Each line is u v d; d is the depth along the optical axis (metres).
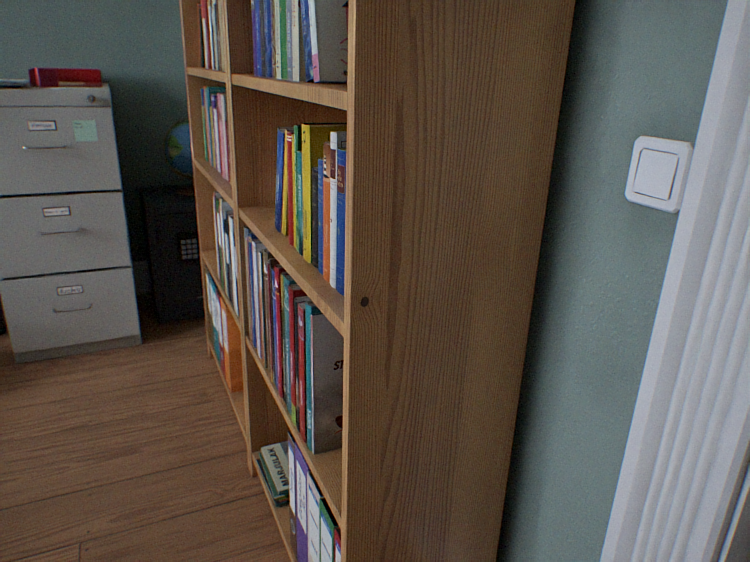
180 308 2.642
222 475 1.688
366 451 0.850
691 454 0.668
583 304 0.825
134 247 2.892
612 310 0.776
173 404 2.024
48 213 2.102
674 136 0.660
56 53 2.482
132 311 2.353
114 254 2.248
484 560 1.063
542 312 0.910
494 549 1.065
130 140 2.719
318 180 0.930
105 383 2.139
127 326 2.366
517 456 1.019
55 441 1.811
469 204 0.776
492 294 0.849
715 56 0.574
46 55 2.470
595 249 0.791
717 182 0.597
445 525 0.983
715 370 0.627
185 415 1.965
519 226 0.826
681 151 0.643
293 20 0.947
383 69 0.661
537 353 0.933
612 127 0.740
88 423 1.905
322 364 1.006
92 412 1.964
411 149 0.711
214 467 1.720
